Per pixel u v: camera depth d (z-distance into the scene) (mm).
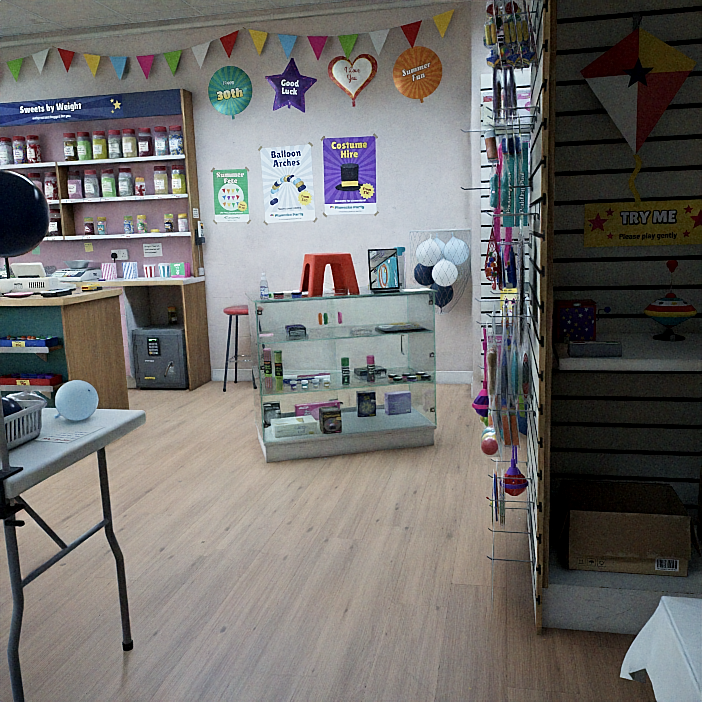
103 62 5775
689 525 2151
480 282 4985
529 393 2559
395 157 5424
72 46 5805
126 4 5217
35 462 1623
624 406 2537
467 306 5510
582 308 2299
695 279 2414
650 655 962
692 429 2502
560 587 2177
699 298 2422
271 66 5498
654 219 2403
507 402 2368
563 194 2454
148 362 5716
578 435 2589
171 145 5629
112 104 5644
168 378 5704
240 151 5668
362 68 5339
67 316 4032
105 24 5692
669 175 2374
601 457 2586
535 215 2248
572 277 2496
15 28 5717
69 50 5771
